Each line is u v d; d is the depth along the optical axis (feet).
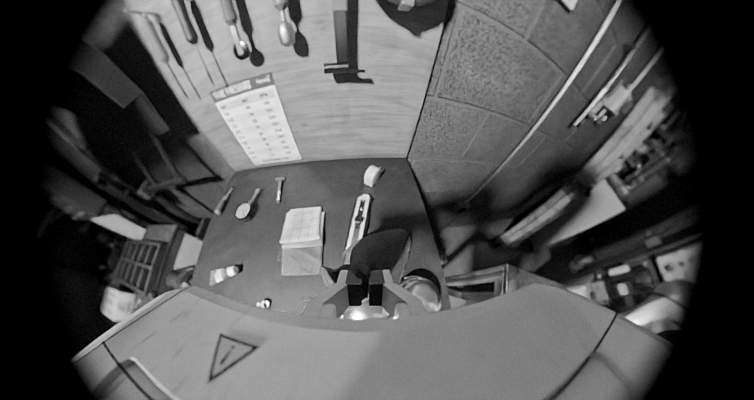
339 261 0.949
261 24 0.413
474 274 1.508
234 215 1.082
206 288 0.713
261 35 0.468
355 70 0.712
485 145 1.514
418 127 1.319
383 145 1.415
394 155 1.545
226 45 0.431
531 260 3.667
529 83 0.750
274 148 1.256
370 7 0.447
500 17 0.390
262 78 0.702
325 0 0.387
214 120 0.834
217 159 1.251
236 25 0.333
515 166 1.889
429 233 1.089
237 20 0.313
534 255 3.765
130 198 1.149
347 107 1.037
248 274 0.834
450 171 1.942
